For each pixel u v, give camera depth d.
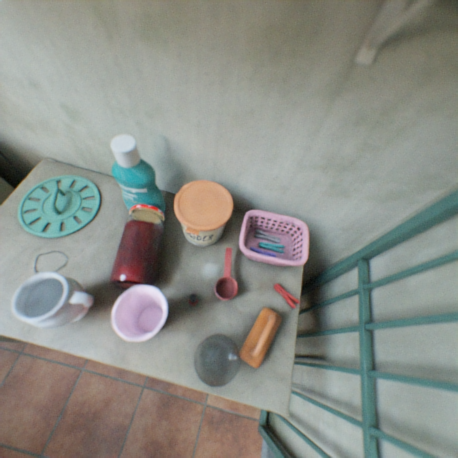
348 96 0.358
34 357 1.101
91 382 1.078
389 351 0.495
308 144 0.449
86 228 0.611
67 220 0.612
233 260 0.613
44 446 0.971
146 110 0.474
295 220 0.600
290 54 0.330
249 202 0.660
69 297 0.424
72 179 0.671
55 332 0.498
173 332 0.521
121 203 0.656
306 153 0.469
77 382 1.074
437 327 0.408
